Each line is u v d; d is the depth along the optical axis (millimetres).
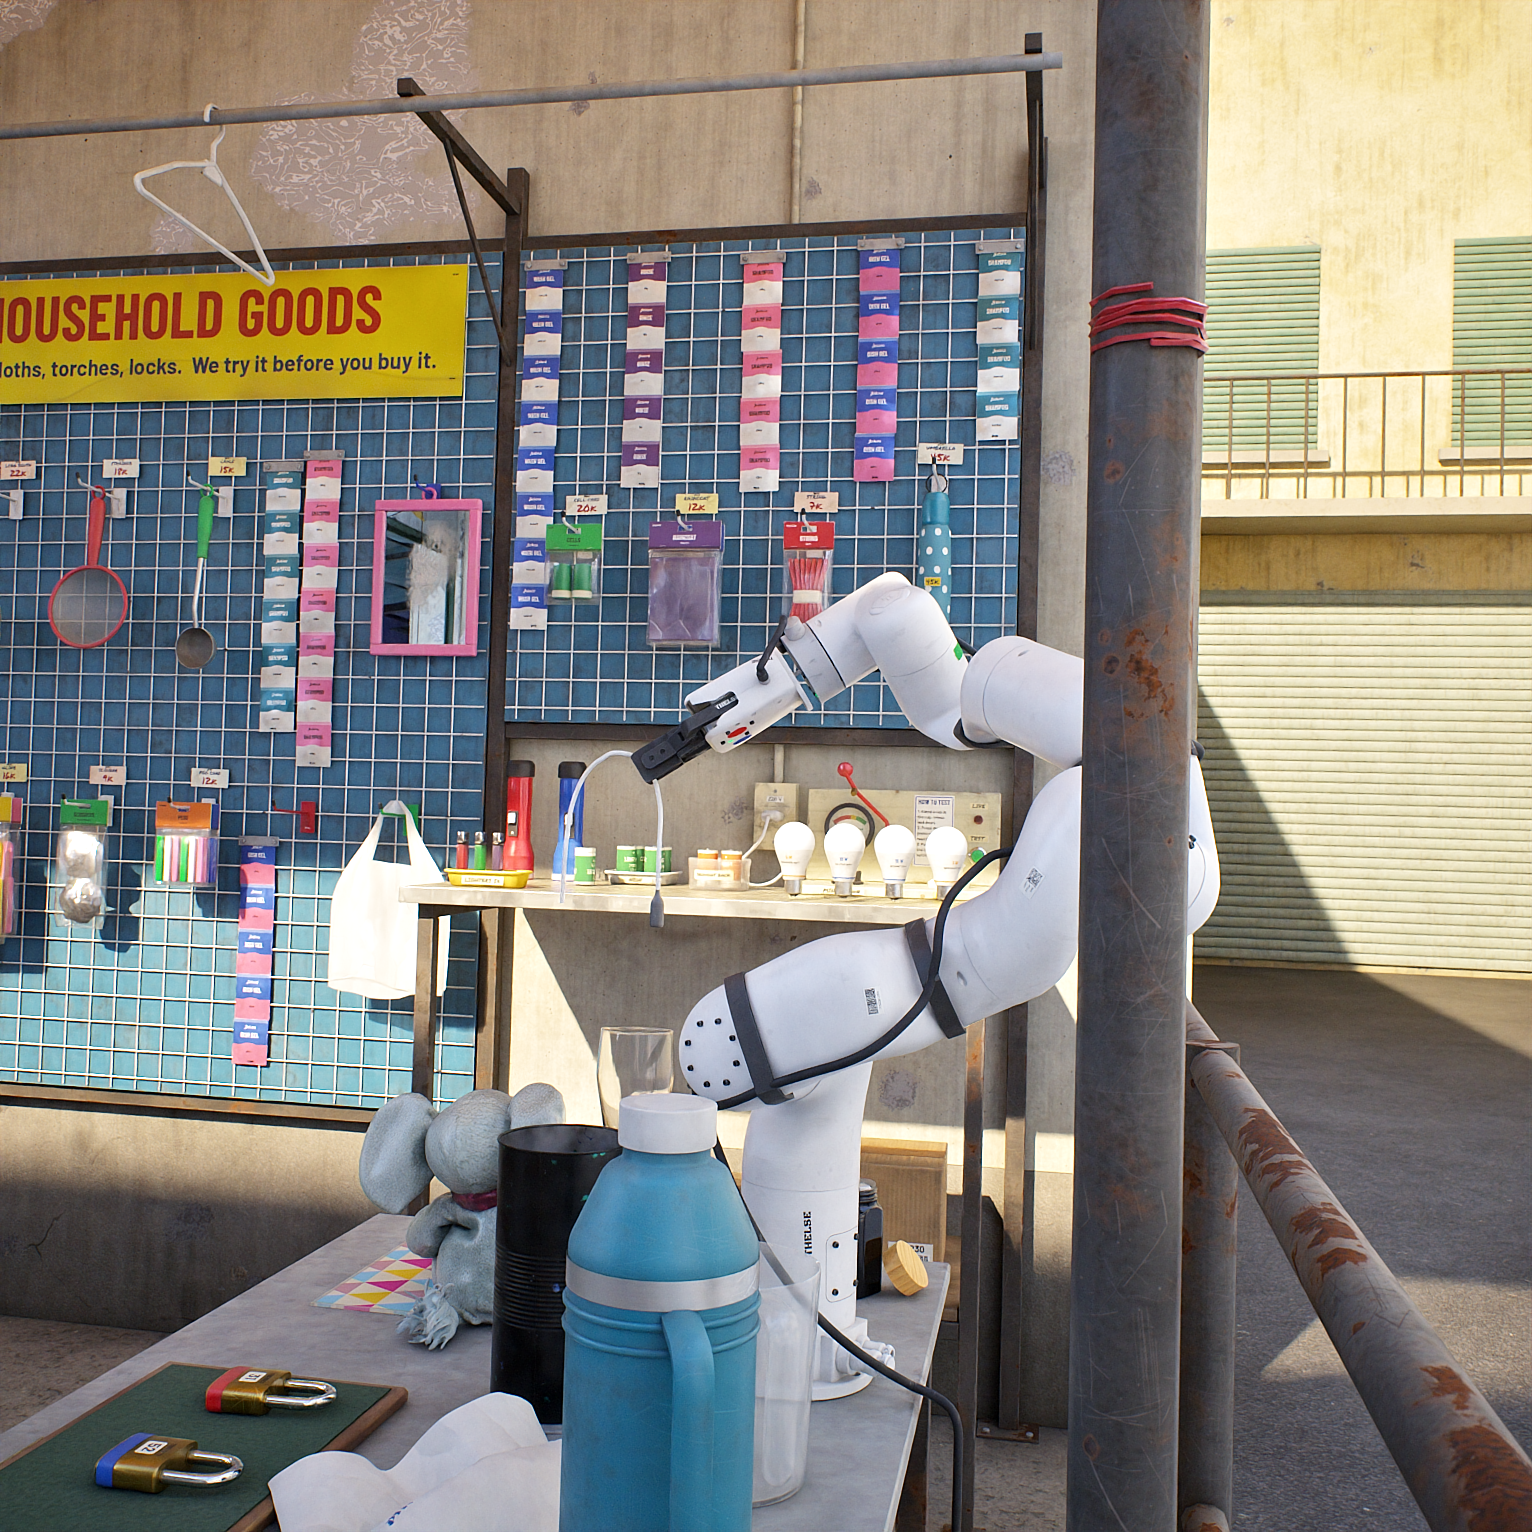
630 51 2757
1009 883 1072
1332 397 10902
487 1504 893
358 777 2759
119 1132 2878
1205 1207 1287
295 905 2774
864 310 2596
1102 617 679
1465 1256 3616
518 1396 1092
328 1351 1235
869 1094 2601
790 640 1442
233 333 2830
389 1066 2726
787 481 2622
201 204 2918
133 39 2960
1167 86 677
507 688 2709
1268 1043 7050
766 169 2698
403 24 2848
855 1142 1204
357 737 2762
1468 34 10812
